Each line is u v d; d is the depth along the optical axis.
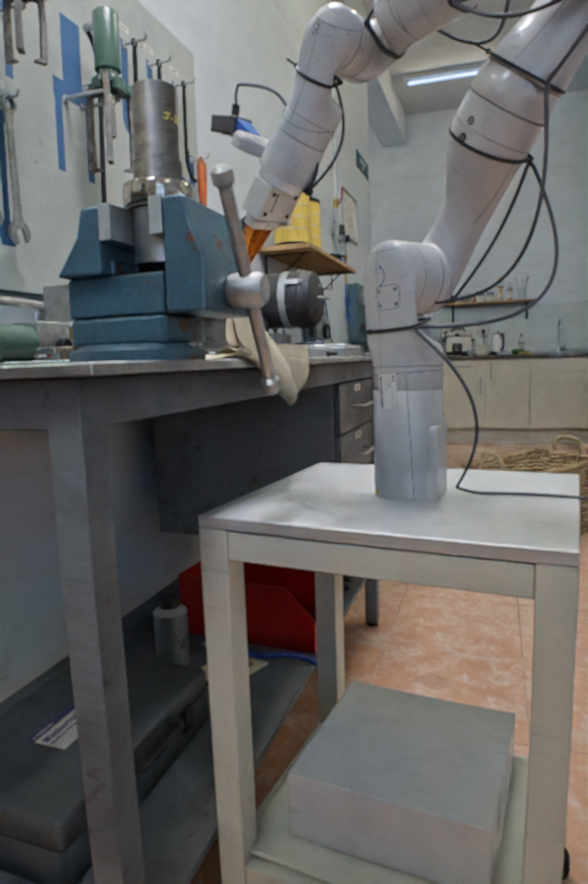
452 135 0.635
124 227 0.634
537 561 0.556
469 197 0.668
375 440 0.783
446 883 0.709
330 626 1.052
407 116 6.196
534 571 0.561
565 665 0.557
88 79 1.412
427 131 6.153
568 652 0.554
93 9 1.421
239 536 0.701
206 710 1.071
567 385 5.537
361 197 4.468
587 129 5.678
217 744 0.756
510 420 5.743
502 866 0.737
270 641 1.357
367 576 0.637
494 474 0.903
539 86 0.572
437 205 6.221
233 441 1.531
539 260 5.978
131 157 1.377
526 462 3.095
